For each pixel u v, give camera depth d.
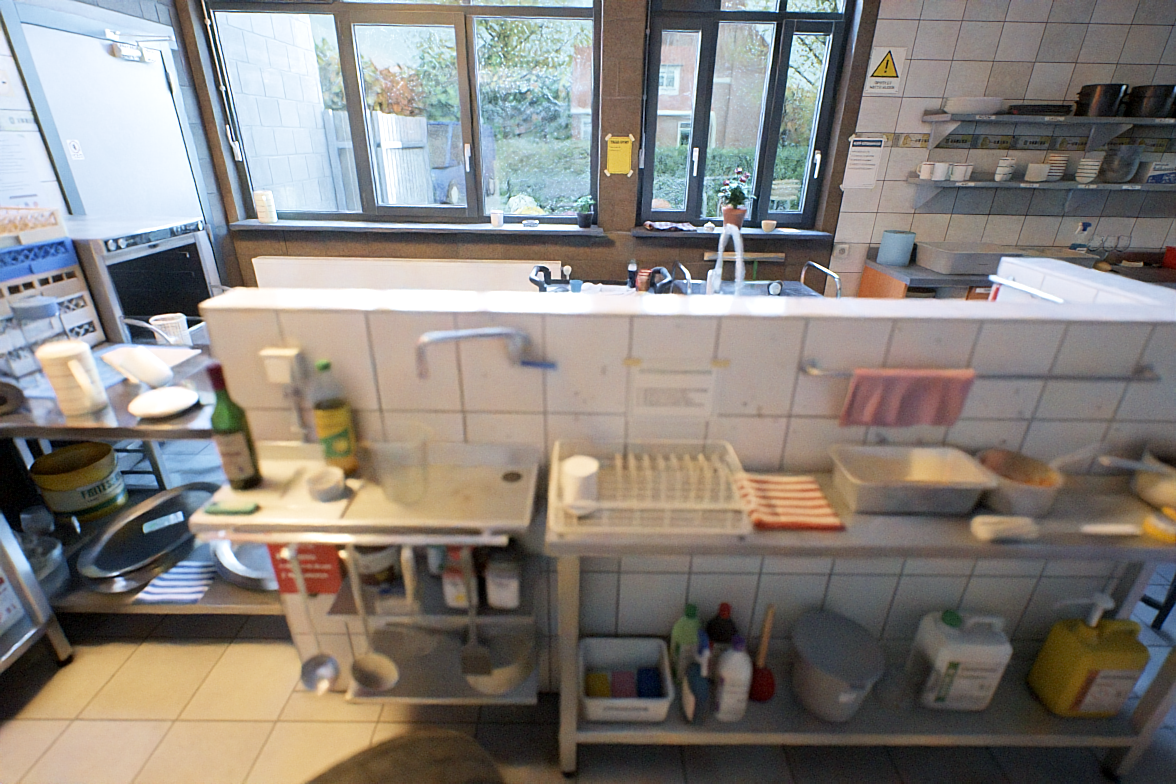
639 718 1.460
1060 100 3.401
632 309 1.260
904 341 1.278
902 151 3.515
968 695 1.489
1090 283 1.594
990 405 1.347
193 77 3.334
